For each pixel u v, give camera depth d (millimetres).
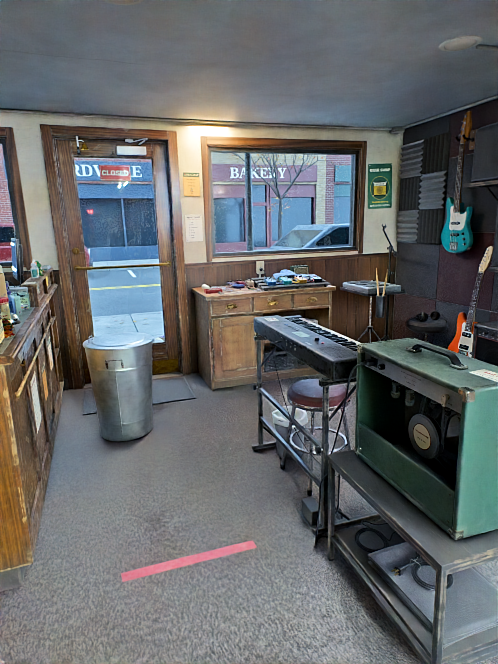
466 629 1361
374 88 3018
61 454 2788
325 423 1893
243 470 2544
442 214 3996
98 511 2220
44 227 3583
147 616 1625
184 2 1797
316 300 3878
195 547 1954
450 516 1285
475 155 3292
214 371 3718
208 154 3868
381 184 4447
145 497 2320
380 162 4396
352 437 2897
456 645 1350
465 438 1202
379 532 1820
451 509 1278
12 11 1857
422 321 3808
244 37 2137
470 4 1903
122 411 2870
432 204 4080
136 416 2919
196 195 3897
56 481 2495
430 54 2444
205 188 3906
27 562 1761
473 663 1331
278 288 3761
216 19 1947
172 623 1594
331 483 1777
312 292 3873
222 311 3649
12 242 3303
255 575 1793
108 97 3061
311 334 2209
